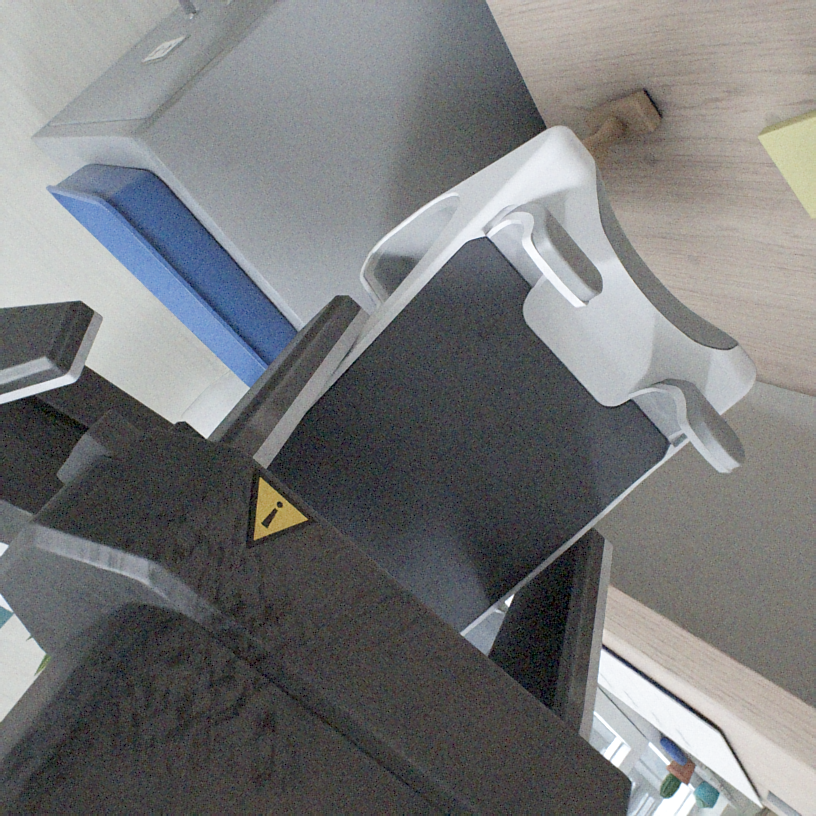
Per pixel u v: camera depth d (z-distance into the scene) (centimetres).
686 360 16.5
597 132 60.7
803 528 64.5
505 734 11.6
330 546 11.1
